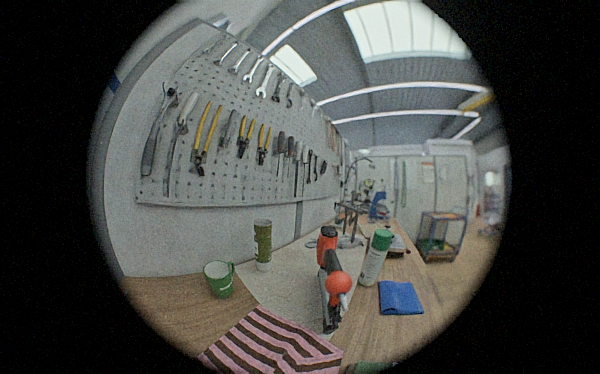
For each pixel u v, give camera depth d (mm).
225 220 306
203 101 212
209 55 169
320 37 1272
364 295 169
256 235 303
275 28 1028
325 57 1892
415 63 887
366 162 2125
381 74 1908
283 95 495
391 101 2849
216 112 256
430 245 653
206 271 158
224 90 259
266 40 1374
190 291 96
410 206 1394
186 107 158
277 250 460
